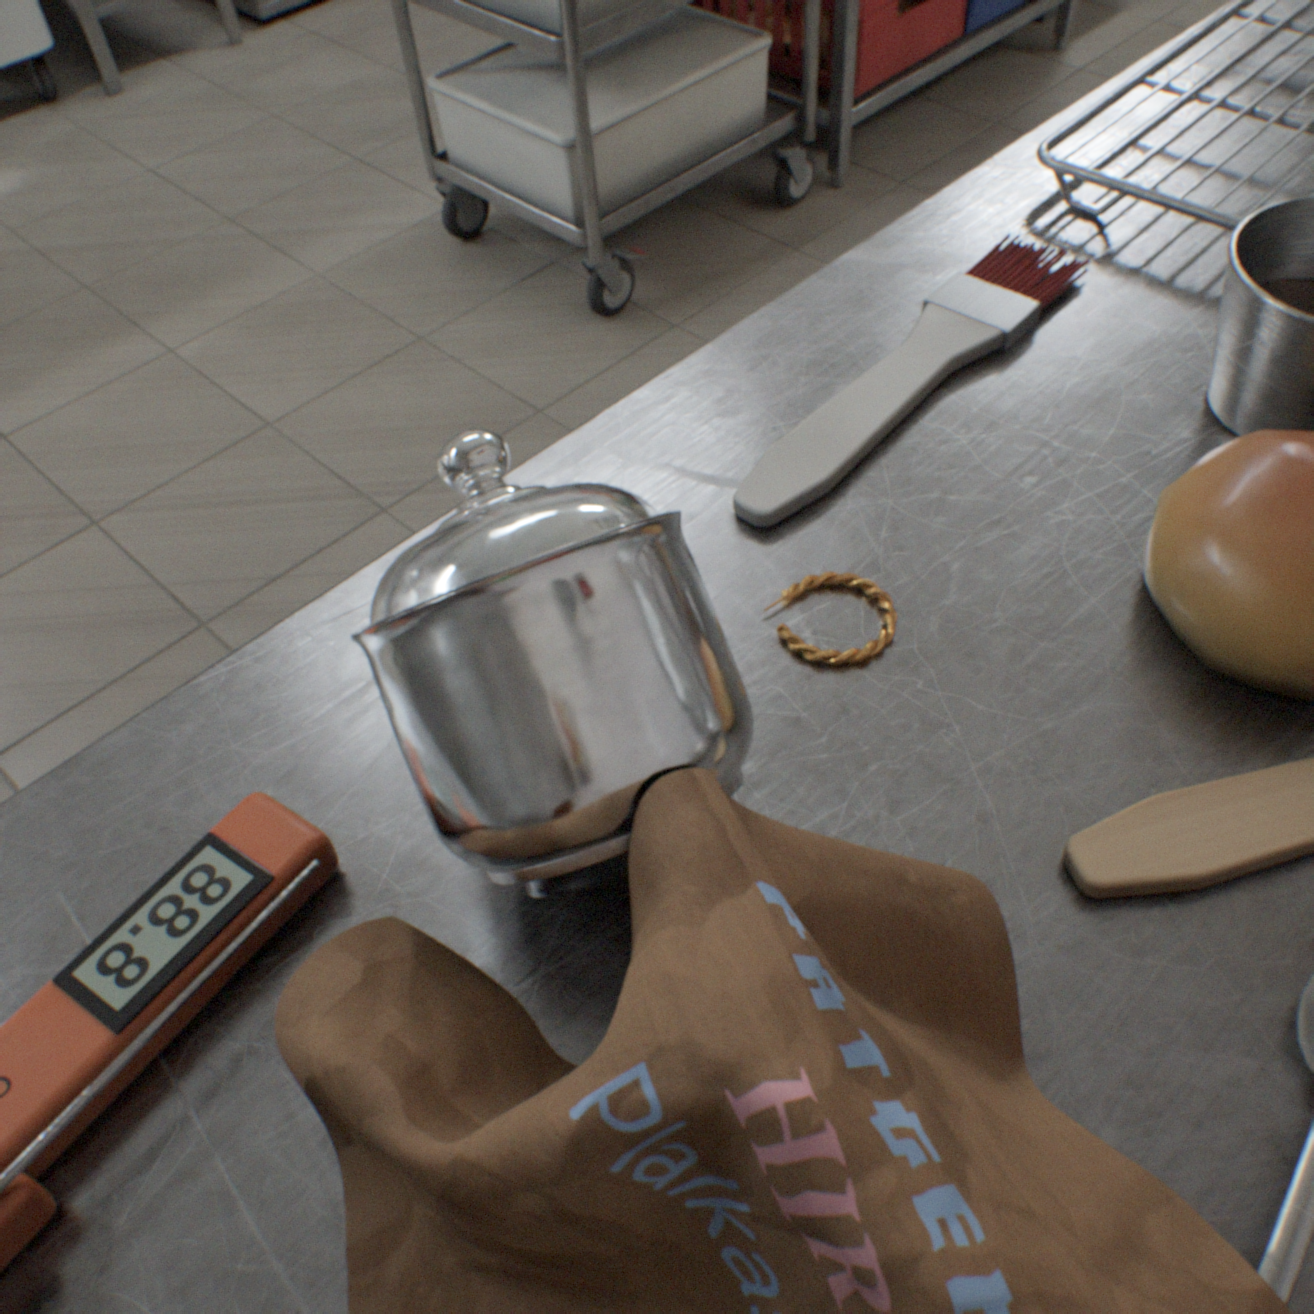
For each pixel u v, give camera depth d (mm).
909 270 524
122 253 2247
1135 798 344
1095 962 313
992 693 371
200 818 358
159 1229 283
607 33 1714
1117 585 398
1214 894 323
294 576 1663
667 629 282
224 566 1684
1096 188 559
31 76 2637
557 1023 310
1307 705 362
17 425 1921
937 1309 204
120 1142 296
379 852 346
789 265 2096
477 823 282
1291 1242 256
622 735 273
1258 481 358
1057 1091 292
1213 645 360
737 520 428
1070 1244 236
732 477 443
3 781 1461
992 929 296
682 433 461
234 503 1769
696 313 2020
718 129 2019
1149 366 471
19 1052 294
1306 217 437
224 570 1679
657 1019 226
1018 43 2606
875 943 287
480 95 1917
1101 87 623
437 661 275
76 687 1553
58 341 2069
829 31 2117
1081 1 2727
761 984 230
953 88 2488
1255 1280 252
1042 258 510
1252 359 414
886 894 292
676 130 1949
